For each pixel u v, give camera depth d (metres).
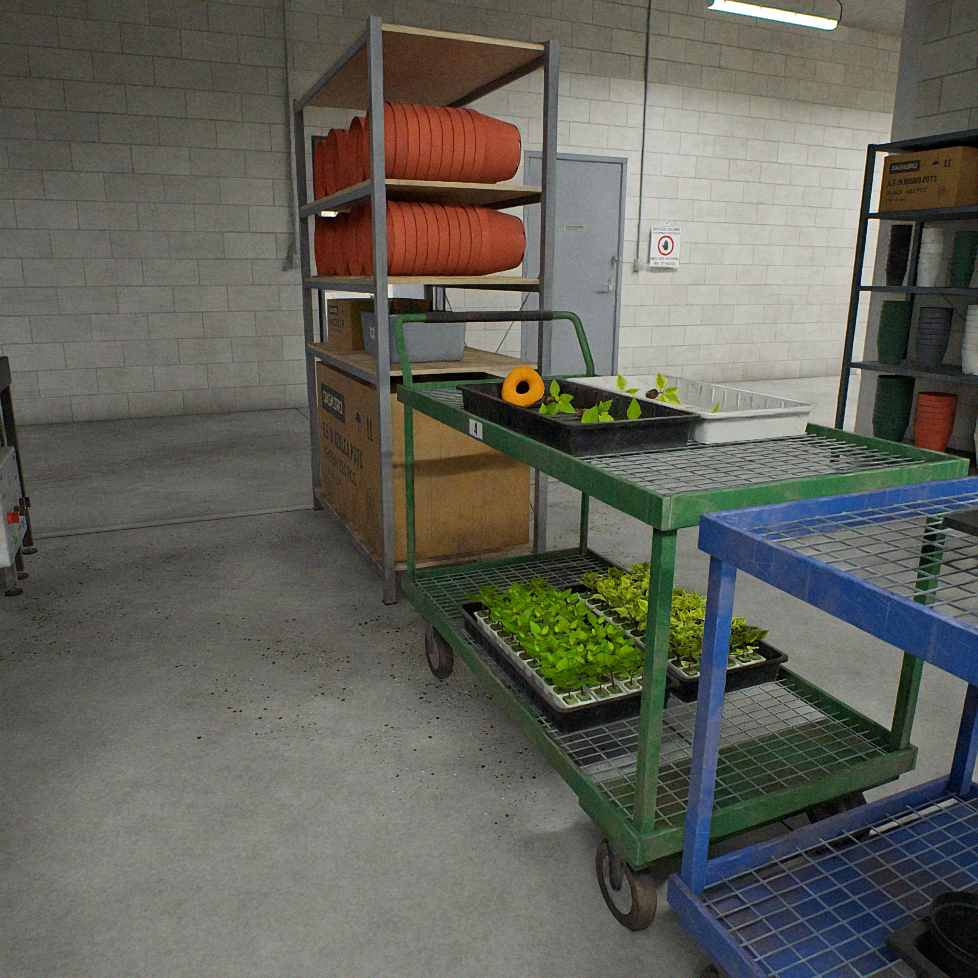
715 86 7.418
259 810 1.655
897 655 2.343
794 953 1.045
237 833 1.585
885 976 1.257
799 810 1.361
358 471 2.995
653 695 1.143
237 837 1.574
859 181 8.388
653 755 1.174
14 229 5.495
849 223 8.474
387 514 2.614
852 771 1.362
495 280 2.600
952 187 3.939
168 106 5.685
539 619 1.803
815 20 5.945
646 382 1.995
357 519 3.090
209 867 1.492
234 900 1.413
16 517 2.060
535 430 1.470
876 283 4.933
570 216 7.171
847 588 0.775
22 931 1.335
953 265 4.040
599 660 1.600
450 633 1.910
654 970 1.273
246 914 1.382
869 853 1.228
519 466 2.859
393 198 2.840
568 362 7.535
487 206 3.034
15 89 5.295
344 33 6.030
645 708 1.159
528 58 2.567
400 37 2.341
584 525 2.434
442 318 2.191
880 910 1.115
